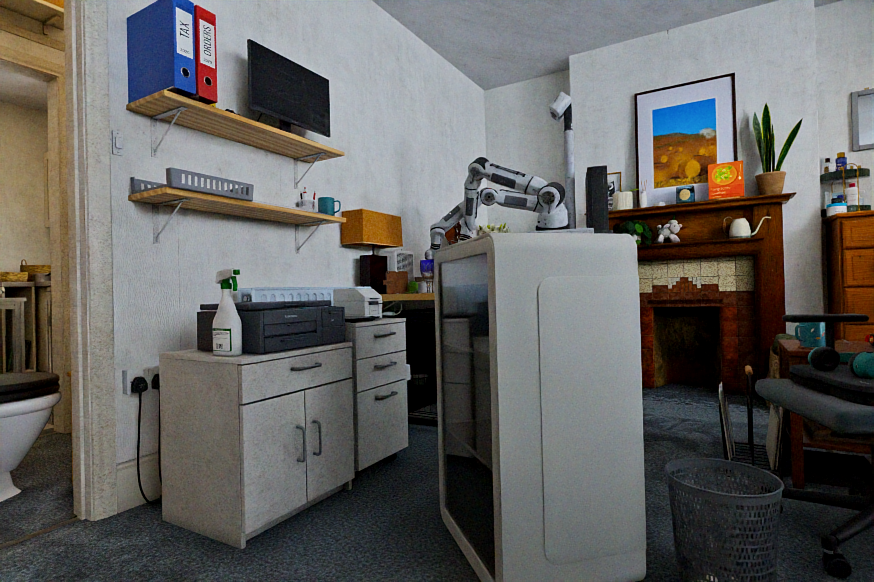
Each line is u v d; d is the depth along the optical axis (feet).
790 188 10.384
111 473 5.574
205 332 5.485
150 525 5.302
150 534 5.100
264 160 7.623
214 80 5.830
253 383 4.851
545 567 3.692
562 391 3.731
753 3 10.557
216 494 4.939
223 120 6.295
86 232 5.467
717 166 10.782
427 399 10.476
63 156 9.132
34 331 13.694
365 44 9.882
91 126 5.507
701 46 11.206
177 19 5.447
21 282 13.453
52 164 9.215
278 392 5.118
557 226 7.987
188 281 6.492
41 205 15.482
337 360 5.906
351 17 9.524
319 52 8.735
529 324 3.684
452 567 4.352
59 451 7.988
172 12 5.413
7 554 4.767
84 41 5.477
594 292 3.813
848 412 3.947
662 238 11.281
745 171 10.791
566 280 3.752
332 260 8.890
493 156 14.682
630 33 11.680
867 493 4.836
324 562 4.485
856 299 9.293
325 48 8.871
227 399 4.842
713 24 11.083
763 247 10.426
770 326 10.373
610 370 3.840
